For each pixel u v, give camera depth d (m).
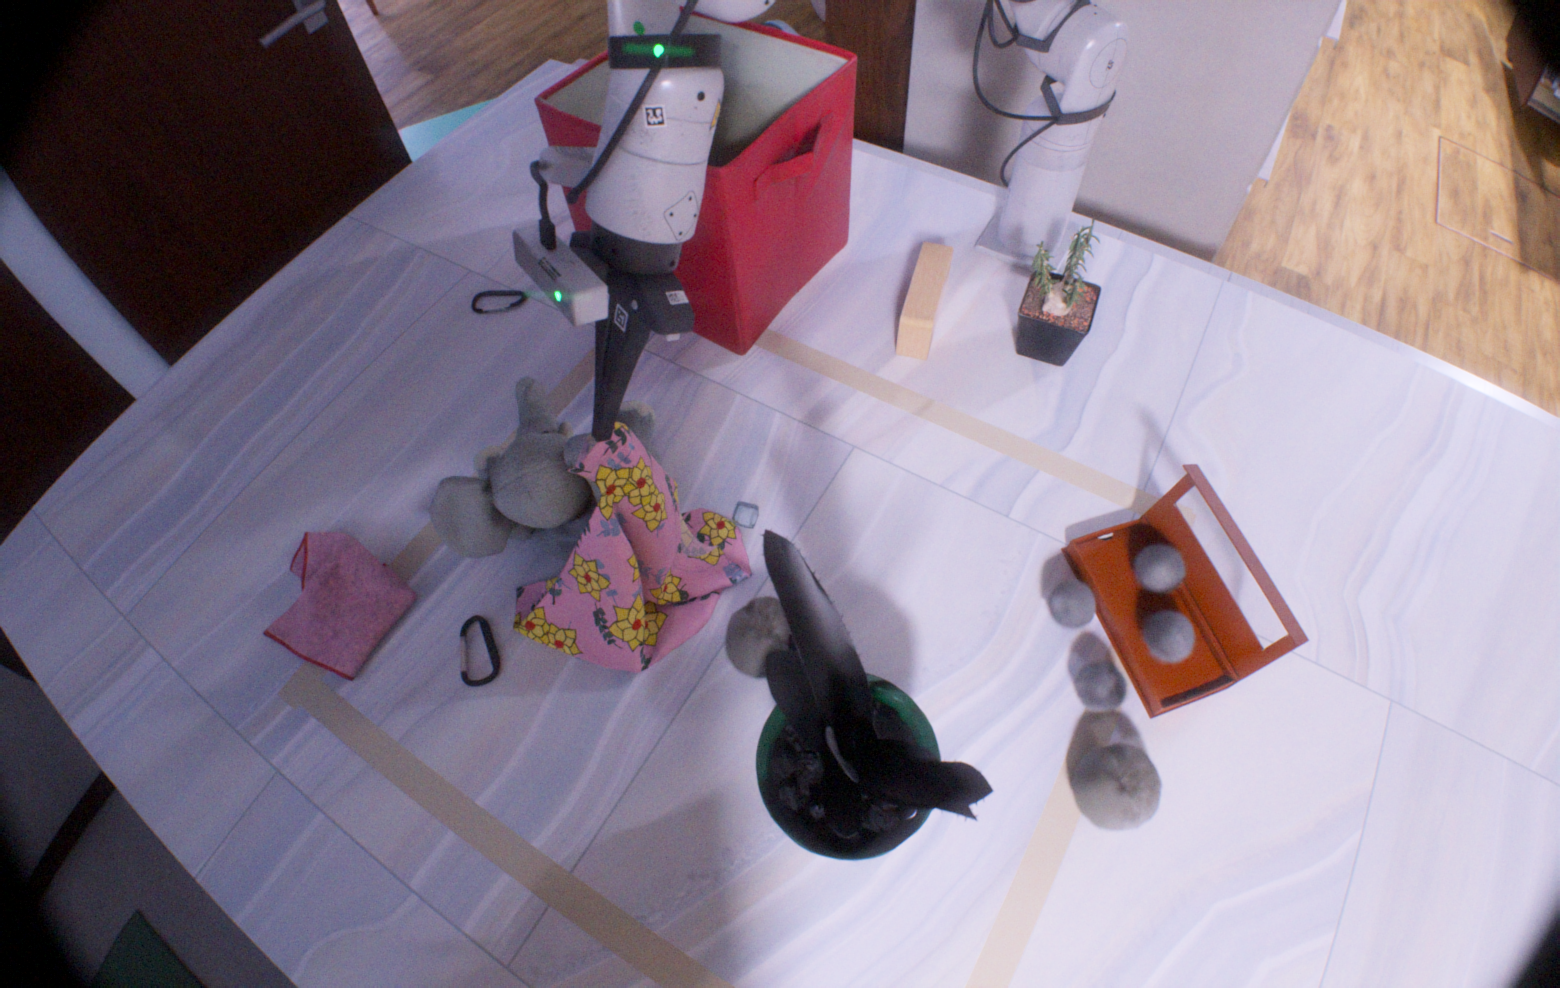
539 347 1.007
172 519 0.885
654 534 0.728
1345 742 0.707
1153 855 0.665
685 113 0.436
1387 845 0.653
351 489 0.899
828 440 0.914
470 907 0.659
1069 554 0.821
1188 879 0.653
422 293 1.071
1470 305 2.009
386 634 0.800
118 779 0.717
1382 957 0.603
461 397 0.967
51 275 0.938
